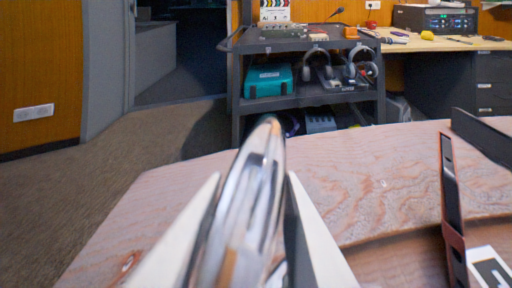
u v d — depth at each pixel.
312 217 0.079
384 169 0.340
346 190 0.305
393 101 1.159
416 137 0.413
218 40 3.479
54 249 0.776
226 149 1.080
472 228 0.278
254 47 0.764
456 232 0.213
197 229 0.074
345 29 0.928
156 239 0.262
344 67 1.161
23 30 1.138
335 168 0.336
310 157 0.355
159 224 0.275
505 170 0.363
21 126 1.164
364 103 1.283
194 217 0.075
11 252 0.792
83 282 0.240
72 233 0.808
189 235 0.068
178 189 0.313
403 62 1.621
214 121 1.300
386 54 1.491
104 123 1.305
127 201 0.305
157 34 1.892
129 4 1.441
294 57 1.347
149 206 0.296
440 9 1.272
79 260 0.256
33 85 1.159
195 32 4.245
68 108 1.192
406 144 0.393
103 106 1.287
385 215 0.279
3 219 0.894
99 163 1.069
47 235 0.817
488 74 1.074
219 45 0.762
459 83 1.142
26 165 1.120
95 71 1.222
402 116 1.094
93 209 0.870
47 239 0.805
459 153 0.385
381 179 0.323
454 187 0.211
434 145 0.397
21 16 1.134
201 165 0.347
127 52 1.421
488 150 0.383
